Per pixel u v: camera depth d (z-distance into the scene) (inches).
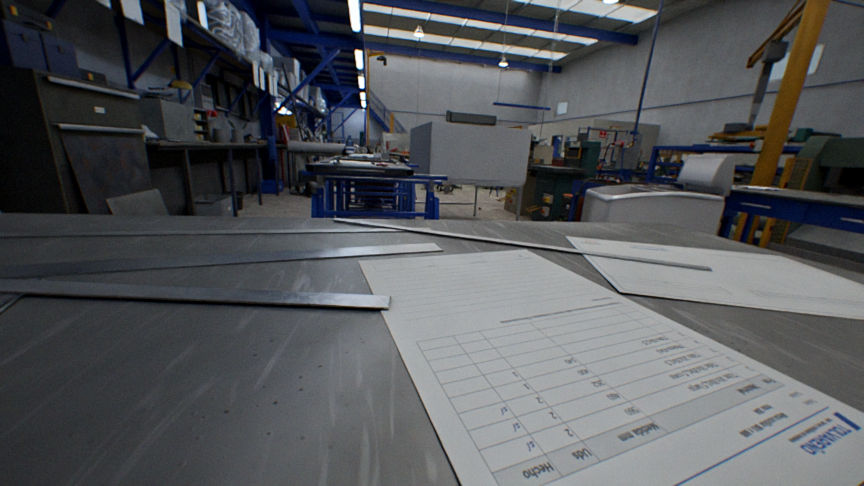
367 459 4.88
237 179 224.15
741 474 4.97
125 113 90.74
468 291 10.92
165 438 5.00
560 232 20.60
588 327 9.08
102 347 7.00
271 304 9.30
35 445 4.76
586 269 13.96
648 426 5.77
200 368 6.56
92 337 7.31
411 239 16.87
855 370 7.89
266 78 214.39
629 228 23.22
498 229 20.35
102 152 82.24
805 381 7.35
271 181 268.97
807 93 344.26
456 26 585.96
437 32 621.81
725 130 203.36
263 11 248.22
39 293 8.80
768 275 14.60
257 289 10.17
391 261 13.33
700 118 455.67
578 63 720.85
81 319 7.97
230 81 212.05
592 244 18.01
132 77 121.35
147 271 10.97
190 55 164.08
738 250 18.89
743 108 403.30
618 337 8.66
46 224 15.48
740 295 12.05
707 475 4.92
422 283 11.33
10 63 65.22
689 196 83.10
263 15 255.18
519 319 9.28
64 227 15.19
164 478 4.42
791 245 149.67
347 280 11.27
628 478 4.79
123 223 16.46
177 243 13.97
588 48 657.24
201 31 130.43
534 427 5.60
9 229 14.40
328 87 485.85
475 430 5.45
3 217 16.18
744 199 87.44
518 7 494.98
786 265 16.33
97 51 107.54
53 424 5.11
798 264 16.65
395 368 6.93
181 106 131.23
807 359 8.23
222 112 200.58
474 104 854.70
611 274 13.38
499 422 5.65
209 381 6.23
